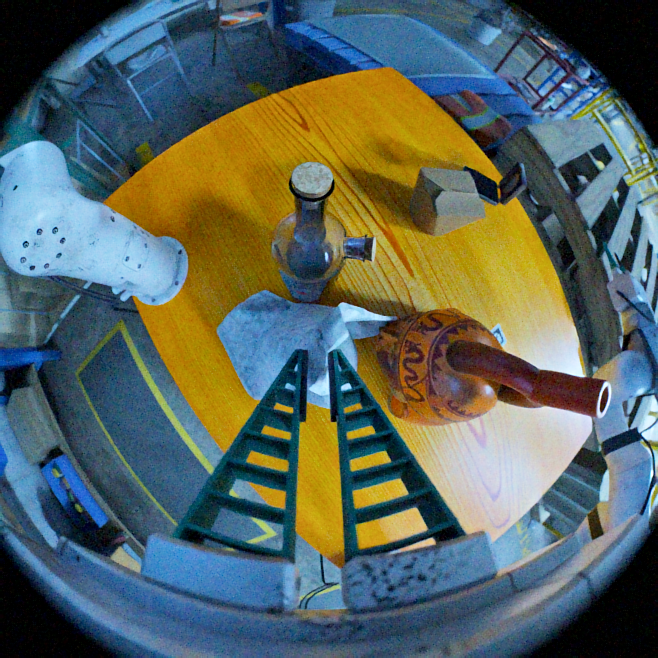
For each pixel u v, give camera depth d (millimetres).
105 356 1081
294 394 75
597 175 359
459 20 1261
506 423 416
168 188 376
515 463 420
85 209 144
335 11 1150
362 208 397
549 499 1034
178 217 379
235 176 384
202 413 383
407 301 401
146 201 374
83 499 803
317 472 394
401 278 401
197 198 381
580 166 442
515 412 417
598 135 371
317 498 395
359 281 397
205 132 379
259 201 387
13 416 672
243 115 383
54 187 99
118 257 222
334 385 81
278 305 386
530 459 423
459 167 409
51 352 973
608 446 185
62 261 144
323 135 393
